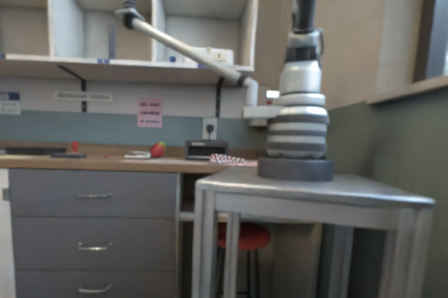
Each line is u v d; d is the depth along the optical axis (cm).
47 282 85.6
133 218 85.0
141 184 82.8
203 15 116.3
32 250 84.0
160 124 124.1
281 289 123.1
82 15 115.1
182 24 118.4
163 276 87.1
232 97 124.4
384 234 62.8
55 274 85.3
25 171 80.7
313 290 92.3
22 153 100.8
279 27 121.2
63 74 111.6
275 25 121.0
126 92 121.8
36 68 103.7
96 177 81.9
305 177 49.6
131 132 124.3
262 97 121.3
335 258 71.2
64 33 100.0
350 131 77.7
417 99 54.5
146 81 119.1
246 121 126.1
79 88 120.7
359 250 72.0
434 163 50.3
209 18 118.6
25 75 115.5
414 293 36.7
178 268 95.3
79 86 120.6
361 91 73.1
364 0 72.8
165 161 92.3
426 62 63.3
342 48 83.2
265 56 122.6
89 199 82.7
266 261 135.1
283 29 121.4
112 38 95.4
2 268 84.3
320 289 93.0
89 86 120.8
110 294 87.1
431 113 51.2
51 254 84.4
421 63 64.7
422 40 64.6
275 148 53.8
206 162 94.5
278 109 53.2
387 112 63.0
